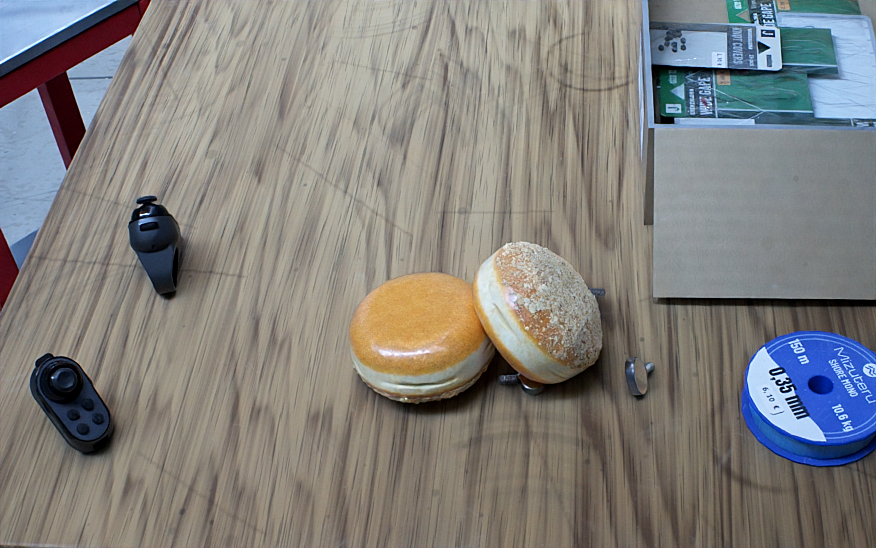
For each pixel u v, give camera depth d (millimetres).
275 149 928
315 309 806
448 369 711
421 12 1055
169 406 752
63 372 696
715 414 732
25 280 837
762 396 711
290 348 782
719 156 786
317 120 951
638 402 741
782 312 789
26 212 2213
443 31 1033
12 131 2394
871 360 727
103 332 799
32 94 2482
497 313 703
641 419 731
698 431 723
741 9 1032
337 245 849
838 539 666
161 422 743
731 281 786
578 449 718
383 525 685
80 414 711
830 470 699
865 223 780
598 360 766
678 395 743
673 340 775
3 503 703
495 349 775
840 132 781
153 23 1064
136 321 805
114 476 715
